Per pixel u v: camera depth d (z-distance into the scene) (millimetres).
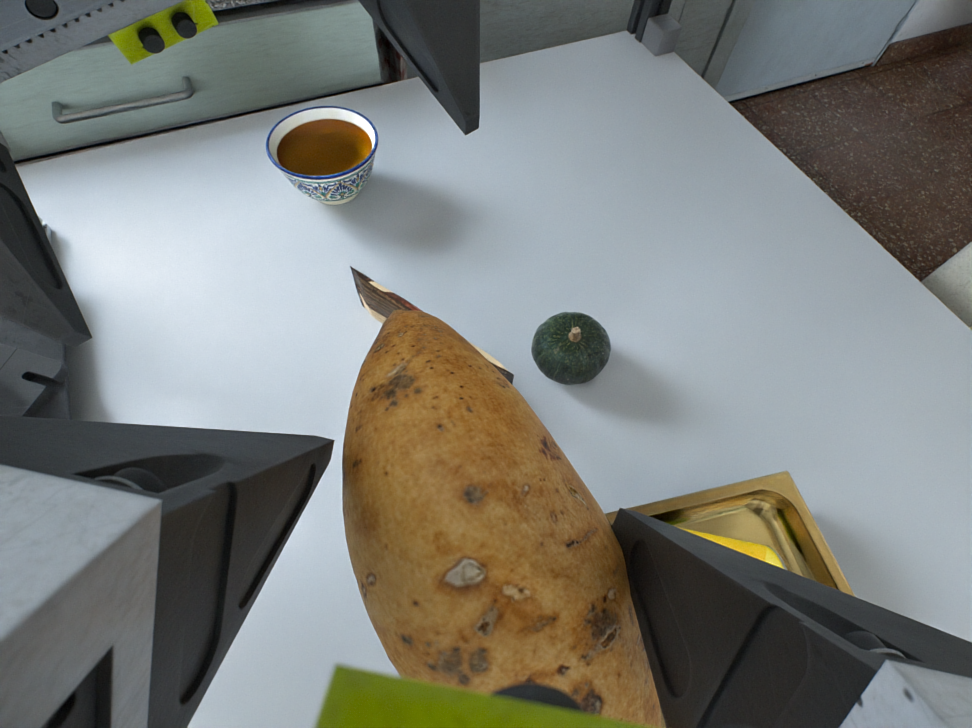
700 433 459
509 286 532
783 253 570
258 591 75
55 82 621
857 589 399
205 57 663
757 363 498
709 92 713
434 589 81
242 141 625
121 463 51
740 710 61
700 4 1420
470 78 117
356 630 372
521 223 577
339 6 676
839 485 440
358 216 572
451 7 114
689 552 79
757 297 538
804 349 508
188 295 511
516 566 83
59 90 629
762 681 59
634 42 767
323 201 563
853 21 1896
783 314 528
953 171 1848
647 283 541
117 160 601
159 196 575
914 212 1735
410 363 99
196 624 55
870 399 483
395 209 579
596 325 453
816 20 1816
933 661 53
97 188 577
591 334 447
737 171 634
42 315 102
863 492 438
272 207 574
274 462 69
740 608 65
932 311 538
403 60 879
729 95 1953
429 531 82
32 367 425
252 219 564
